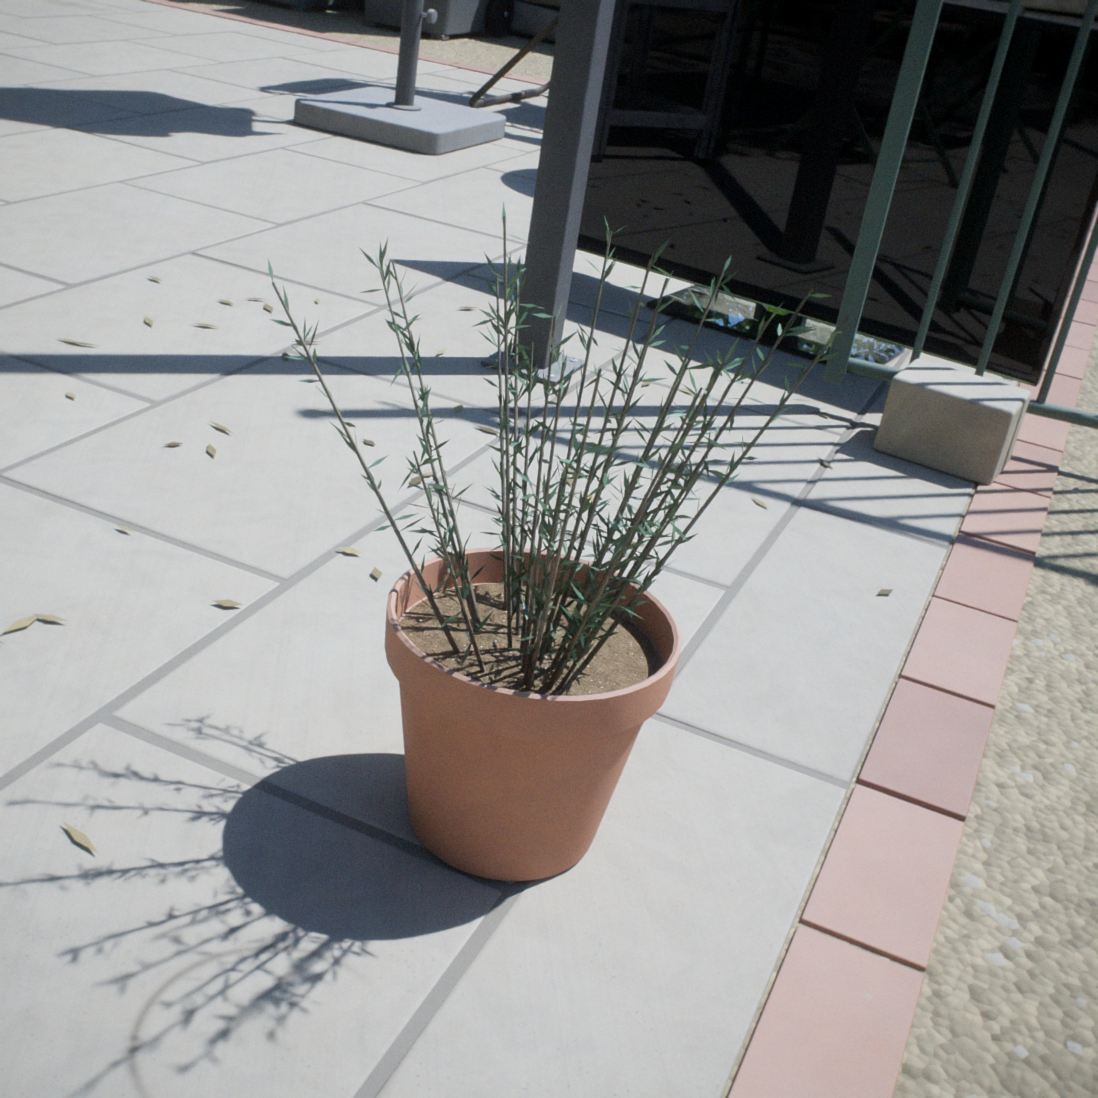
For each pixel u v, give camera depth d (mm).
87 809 1087
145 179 2907
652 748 1271
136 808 1096
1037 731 1394
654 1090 912
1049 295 2236
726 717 1334
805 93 2348
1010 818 1251
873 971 1039
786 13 2323
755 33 2363
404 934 1011
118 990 926
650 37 2469
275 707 1246
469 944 1013
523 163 3598
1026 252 2234
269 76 4266
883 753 1308
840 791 1251
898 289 2369
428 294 2448
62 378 1867
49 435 1699
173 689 1249
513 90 4685
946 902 1131
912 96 1944
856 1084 937
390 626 1016
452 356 2168
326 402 1922
